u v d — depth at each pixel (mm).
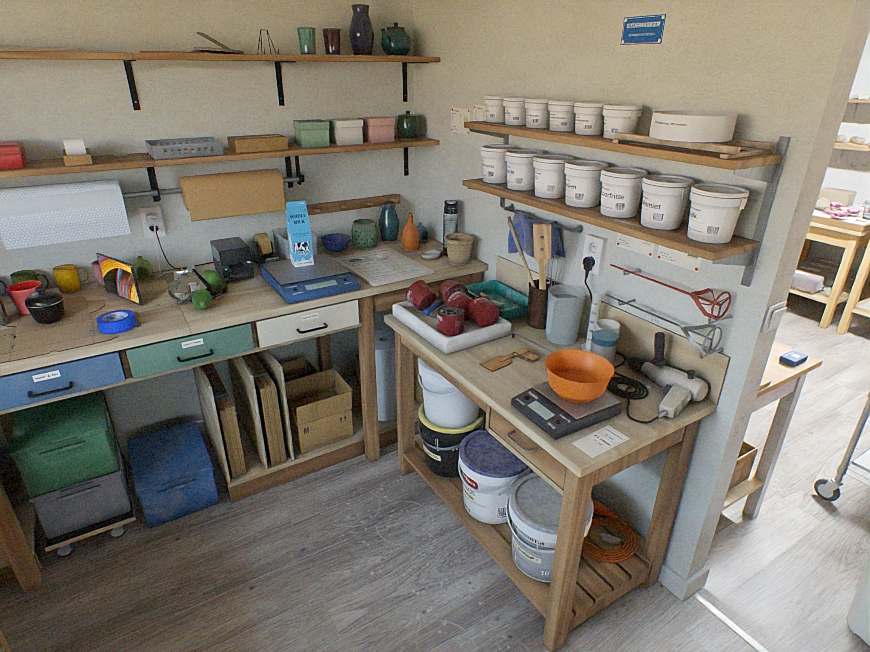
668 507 1819
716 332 1611
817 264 4282
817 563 2095
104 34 2007
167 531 2225
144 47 2084
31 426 1984
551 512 1793
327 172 2644
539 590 1820
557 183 1854
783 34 1291
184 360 1892
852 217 3794
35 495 1946
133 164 1993
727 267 1537
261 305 2063
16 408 1722
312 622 1864
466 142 2449
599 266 1912
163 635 1820
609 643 1801
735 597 1959
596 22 1725
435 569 2063
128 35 2045
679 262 1661
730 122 1337
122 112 2124
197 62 2193
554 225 2017
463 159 2497
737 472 2148
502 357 1897
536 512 1792
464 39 2300
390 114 2704
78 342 1776
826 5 1207
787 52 1292
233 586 1992
